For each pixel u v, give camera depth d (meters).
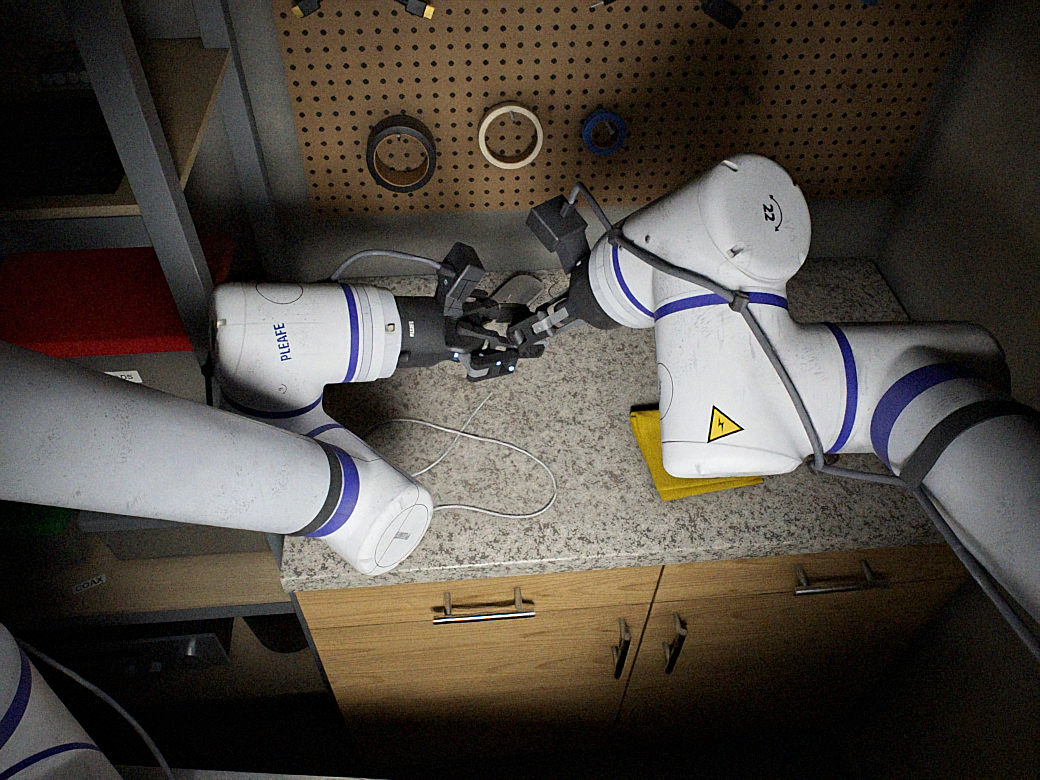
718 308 0.554
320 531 0.686
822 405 0.547
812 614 1.232
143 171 0.748
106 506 0.483
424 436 1.121
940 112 1.234
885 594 1.206
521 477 1.075
